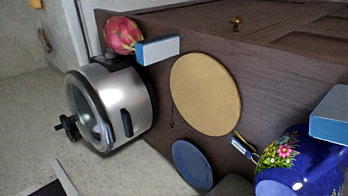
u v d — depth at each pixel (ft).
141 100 1.806
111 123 1.594
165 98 1.882
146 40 1.357
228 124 1.393
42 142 2.638
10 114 3.180
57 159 2.255
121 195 1.992
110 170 2.245
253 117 1.269
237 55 1.195
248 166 1.445
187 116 1.687
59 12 2.821
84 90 1.616
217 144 1.597
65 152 2.485
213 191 1.451
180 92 1.641
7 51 4.173
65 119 1.745
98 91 1.627
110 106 1.638
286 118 1.118
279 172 0.821
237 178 1.501
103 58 1.900
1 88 3.906
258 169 0.914
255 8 2.578
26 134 2.778
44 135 2.750
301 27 1.632
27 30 4.279
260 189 0.877
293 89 1.037
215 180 1.782
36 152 2.496
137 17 1.802
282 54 1.015
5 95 3.679
